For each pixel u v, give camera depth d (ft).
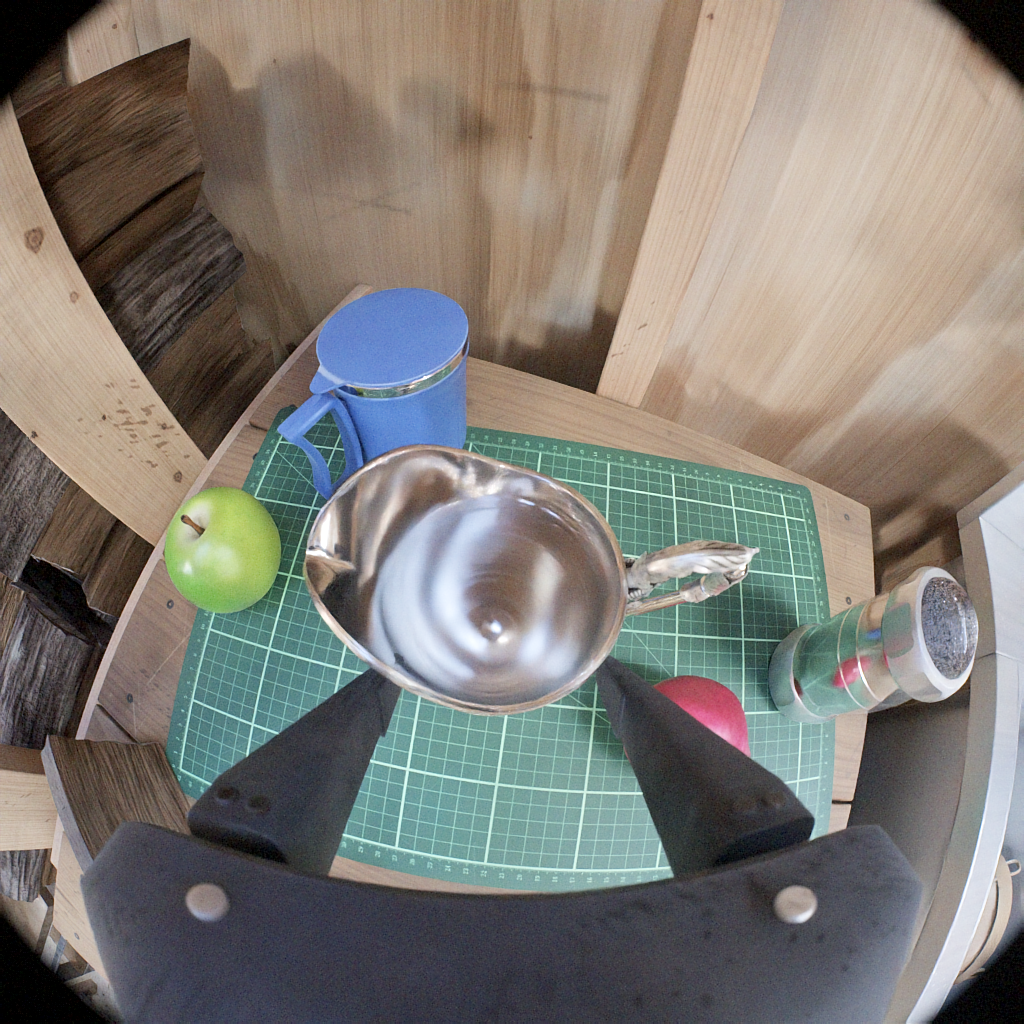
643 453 1.059
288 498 0.930
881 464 1.247
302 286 1.518
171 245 0.775
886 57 0.295
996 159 0.299
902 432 1.095
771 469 1.088
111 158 0.421
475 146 0.889
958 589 0.432
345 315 0.751
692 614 0.874
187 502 0.673
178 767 0.614
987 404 0.809
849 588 0.933
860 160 0.548
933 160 0.428
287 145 0.946
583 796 0.691
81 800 0.348
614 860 0.628
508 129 0.825
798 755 0.726
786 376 1.169
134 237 0.649
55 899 0.301
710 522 0.982
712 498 1.014
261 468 0.962
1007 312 0.566
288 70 0.695
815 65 0.413
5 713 0.508
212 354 1.142
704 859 0.167
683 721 0.289
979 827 0.383
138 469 0.786
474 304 1.387
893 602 0.498
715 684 0.651
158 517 0.894
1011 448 0.844
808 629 0.775
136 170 0.502
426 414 0.783
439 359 0.705
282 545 0.876
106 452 0.673
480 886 0.599
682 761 0.236
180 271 0.820
